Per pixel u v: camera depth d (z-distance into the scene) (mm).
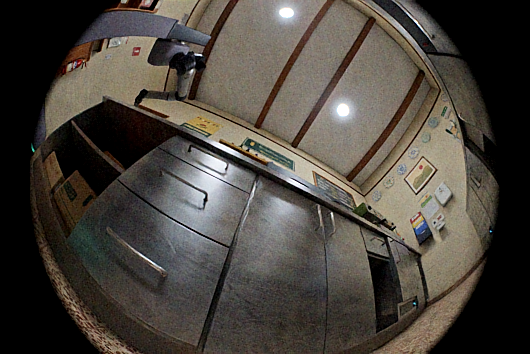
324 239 592
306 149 3019
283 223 560
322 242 572
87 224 183
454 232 618
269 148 2366
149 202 364
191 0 823
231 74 2298
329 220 705
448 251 610
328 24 1356
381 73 1658
